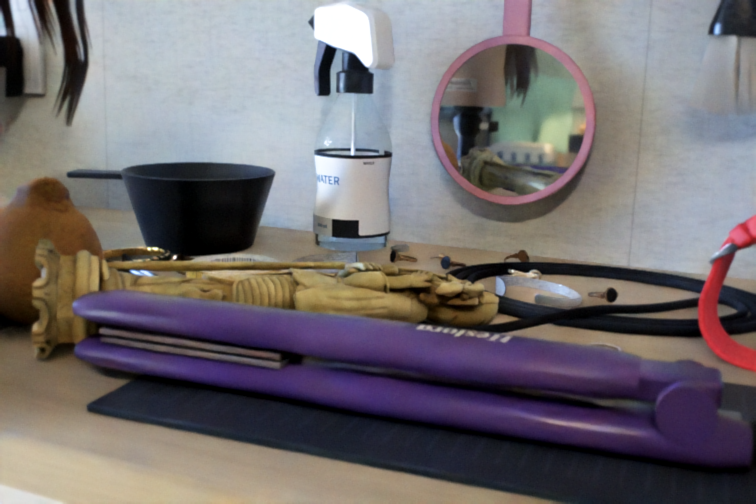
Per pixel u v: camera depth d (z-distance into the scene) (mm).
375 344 354
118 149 897
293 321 372
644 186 697
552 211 730
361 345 355
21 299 466
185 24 839
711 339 465
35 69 911
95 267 431
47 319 413
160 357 393
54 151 931
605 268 659
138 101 876
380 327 363
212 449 339
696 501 300
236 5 814
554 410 338
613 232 713
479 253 729
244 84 825
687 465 323
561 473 319
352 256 668
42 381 406
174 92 858
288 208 829
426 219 776
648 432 324
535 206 735
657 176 691
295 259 684
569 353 337
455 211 763
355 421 361
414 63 755
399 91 765
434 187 767
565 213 726
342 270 484
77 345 410
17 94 912
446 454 332
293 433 347
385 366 354
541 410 339
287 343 367
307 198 819
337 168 695
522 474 317
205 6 827
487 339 349
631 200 703
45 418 363
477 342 348
